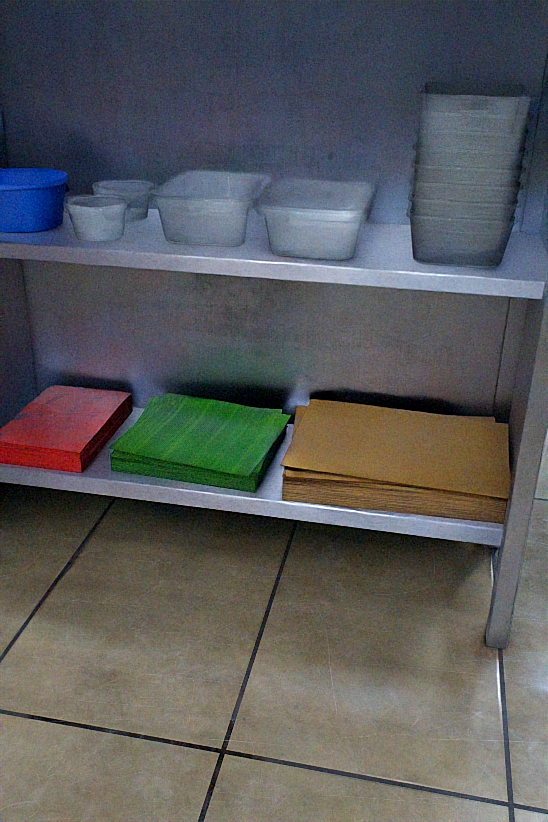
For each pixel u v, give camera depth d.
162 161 1.085
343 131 1.022
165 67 1.032
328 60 0.990
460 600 1.098
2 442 1.078
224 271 0.902
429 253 0.927
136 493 1.059
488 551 1.200
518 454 0.899
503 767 0.857
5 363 1.173
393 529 1.002
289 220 1.063
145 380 1.236
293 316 1.142
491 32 0.942
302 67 1.000
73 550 1.185
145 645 1.010
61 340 1.236
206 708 0.921
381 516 0.998
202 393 1.226
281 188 1.068
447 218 1.042
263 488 1.047
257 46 1.000
